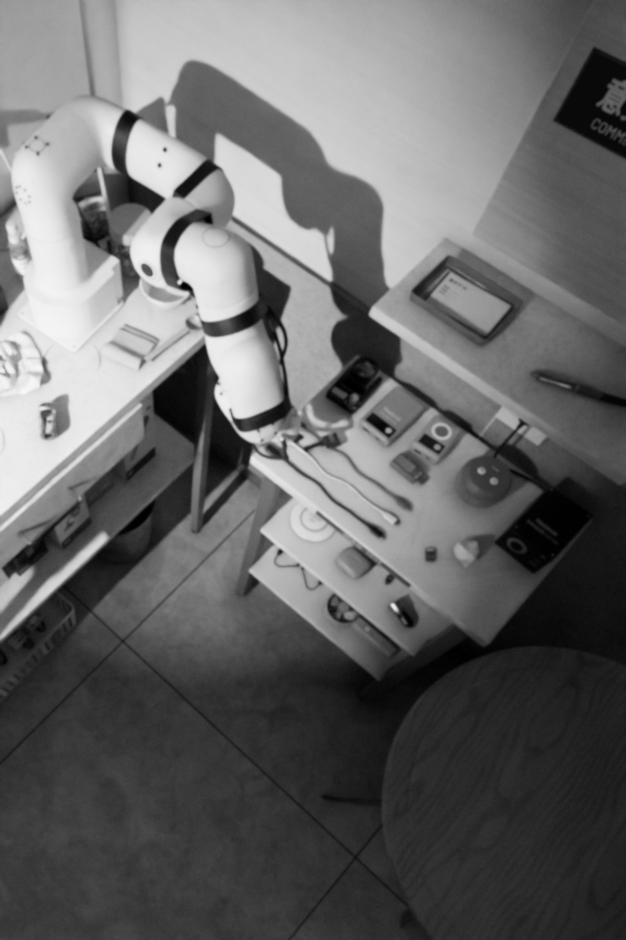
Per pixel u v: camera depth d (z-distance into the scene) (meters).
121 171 0.918
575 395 0.868
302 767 1.689
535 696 1.067
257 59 0.976
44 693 1.763
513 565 1.091
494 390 0.875
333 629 1.548
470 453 1.161
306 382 1.428
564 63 0.619
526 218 0.733
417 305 0.918
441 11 0.775
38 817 1.660
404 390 1.205
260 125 1.050
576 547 1.209
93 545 1.464
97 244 1.108
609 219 0.678
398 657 1.523
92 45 1.107
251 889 1.597
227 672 1.773
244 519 1.919
